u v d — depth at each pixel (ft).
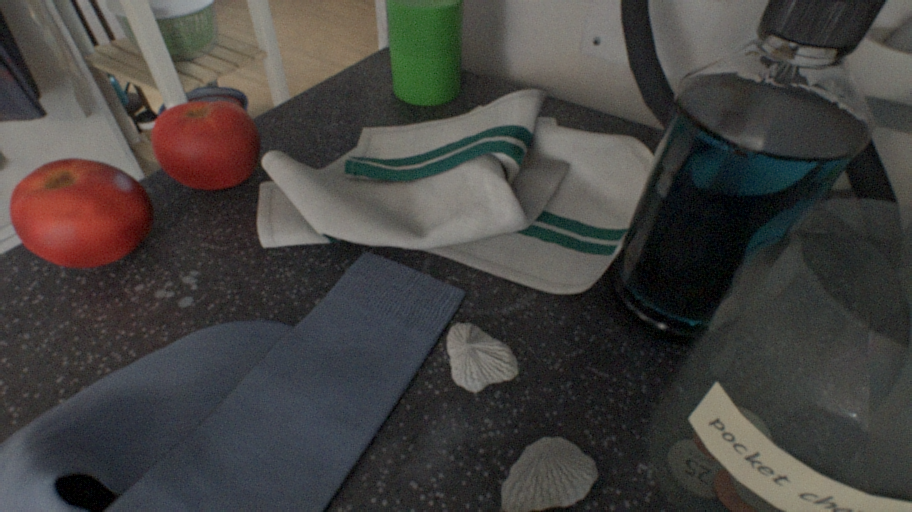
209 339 0.844
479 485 0.695
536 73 1.681
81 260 0.872
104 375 0.800
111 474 0.654
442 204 1.048
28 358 0.819
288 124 1.357
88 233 0.846
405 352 0.835
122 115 5.212
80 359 0.820
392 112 1.421
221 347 0.834
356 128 1.354
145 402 0.761
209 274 0.959
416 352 0.836
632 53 1.003
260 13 4.716
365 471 0.704
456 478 0.700
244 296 0.923
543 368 0.832
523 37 1.630
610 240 1.044
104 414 0.744
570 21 1.519
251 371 0.788
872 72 1.045
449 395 0.791
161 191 1.135
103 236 0.863
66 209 0.828
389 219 1.025
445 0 1.304
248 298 0.920
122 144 5.039
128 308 0.896
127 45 4.924
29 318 0.875
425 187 1.111
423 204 1.082
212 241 1.024
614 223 1.086
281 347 0.821
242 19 9.473
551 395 0.797
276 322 0.876
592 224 1.092
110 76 5.519
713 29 1.287
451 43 1.349
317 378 0.781
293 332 0.850
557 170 1.173
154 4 4.346
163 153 1.012
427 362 0.833
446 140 1.165
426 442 0.736
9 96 3.699
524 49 1.653
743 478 0.530
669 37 1.352
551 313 0.916
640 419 0.772
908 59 0.999
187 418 0.744
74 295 0.914
